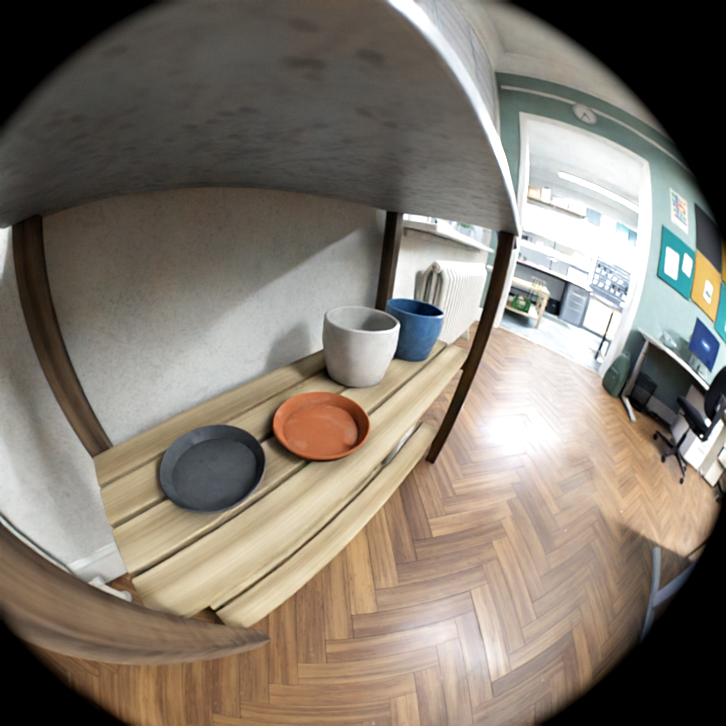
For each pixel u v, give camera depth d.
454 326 1.344
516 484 0.785
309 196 0.471
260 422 0.400
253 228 0.418
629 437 0.912
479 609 0.406
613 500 0.575
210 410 0.412
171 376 0.417
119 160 0.101
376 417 0.429
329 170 0.242
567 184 2.701
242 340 0.516
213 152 0.149
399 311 0.549
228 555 0.212
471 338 2.077
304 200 0.468
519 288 4.634
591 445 0.915
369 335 0.424
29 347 0.184
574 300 3.401
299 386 0.493
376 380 0.500
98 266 0.242
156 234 0.293
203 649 0.106
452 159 0.139
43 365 0.184
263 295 0.508
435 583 0.506
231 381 0.535
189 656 0.093
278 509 0.272
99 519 0.343
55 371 0.203
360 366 0.459
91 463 0.318
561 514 0.618
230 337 0.489
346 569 0.559
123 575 0.396
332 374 0.507
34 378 0.201
